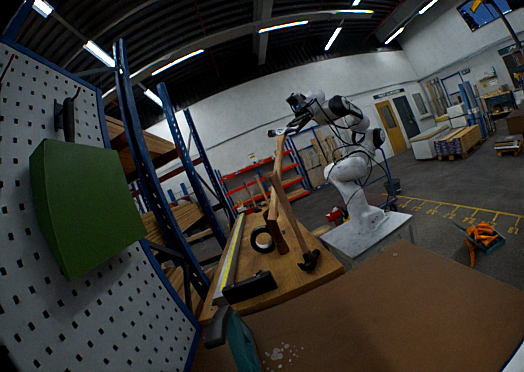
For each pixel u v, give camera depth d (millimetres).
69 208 170
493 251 803
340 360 238
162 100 2024
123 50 975
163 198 1115
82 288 180
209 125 6333
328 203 4419
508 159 1526
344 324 322
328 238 1055
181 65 5118
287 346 320
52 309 100
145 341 245
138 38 3096
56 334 80
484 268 766
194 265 1136
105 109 4802
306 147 6308
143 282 349
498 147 1766
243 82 6297
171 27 3297
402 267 395
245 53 6101
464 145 2610
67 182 175
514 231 723
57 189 152
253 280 554
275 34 5542
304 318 390
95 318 172
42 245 132
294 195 6185
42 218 128
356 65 6726
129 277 335
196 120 6270
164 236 1149
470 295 193
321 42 6481
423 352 165
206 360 324
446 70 5227
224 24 4182
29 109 132
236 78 6303
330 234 1093
